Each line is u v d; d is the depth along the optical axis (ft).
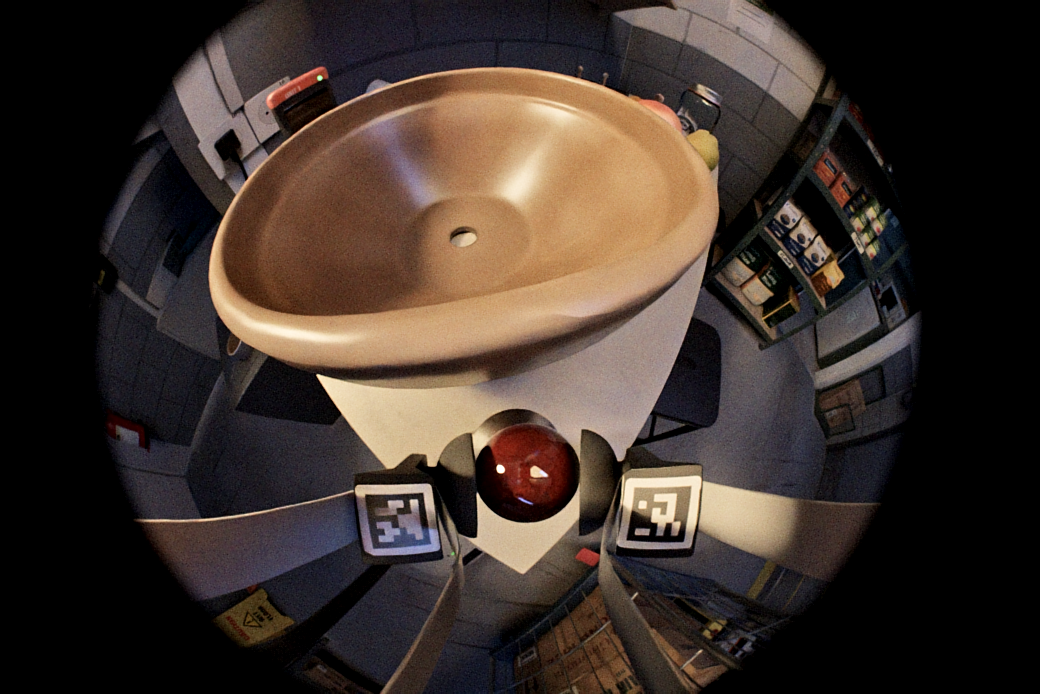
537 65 1.402
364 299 0.416
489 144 0.645
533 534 0.396
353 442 2.558
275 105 0.279
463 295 0.555
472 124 0.605
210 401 2.323
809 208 1.377
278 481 2.155
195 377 1.904
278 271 0.288
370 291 0.460
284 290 0.265
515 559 0.369
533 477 0.210
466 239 0.685
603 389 0.523
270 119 0.466
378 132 0.521
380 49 0.592
